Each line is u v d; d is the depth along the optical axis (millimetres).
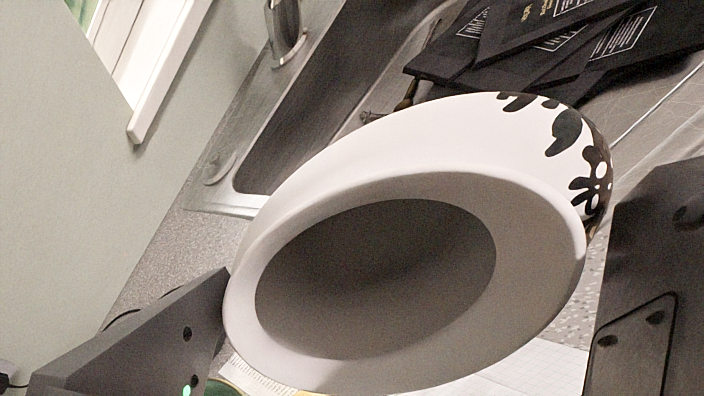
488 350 62
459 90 348
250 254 77
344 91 440
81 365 60
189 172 519
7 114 347
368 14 384
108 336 75
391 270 117
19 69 328
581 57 289
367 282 122
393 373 81
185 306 88
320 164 70
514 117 51
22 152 378
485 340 62
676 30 262
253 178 465
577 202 51
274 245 75
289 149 461
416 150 57
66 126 384
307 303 126
